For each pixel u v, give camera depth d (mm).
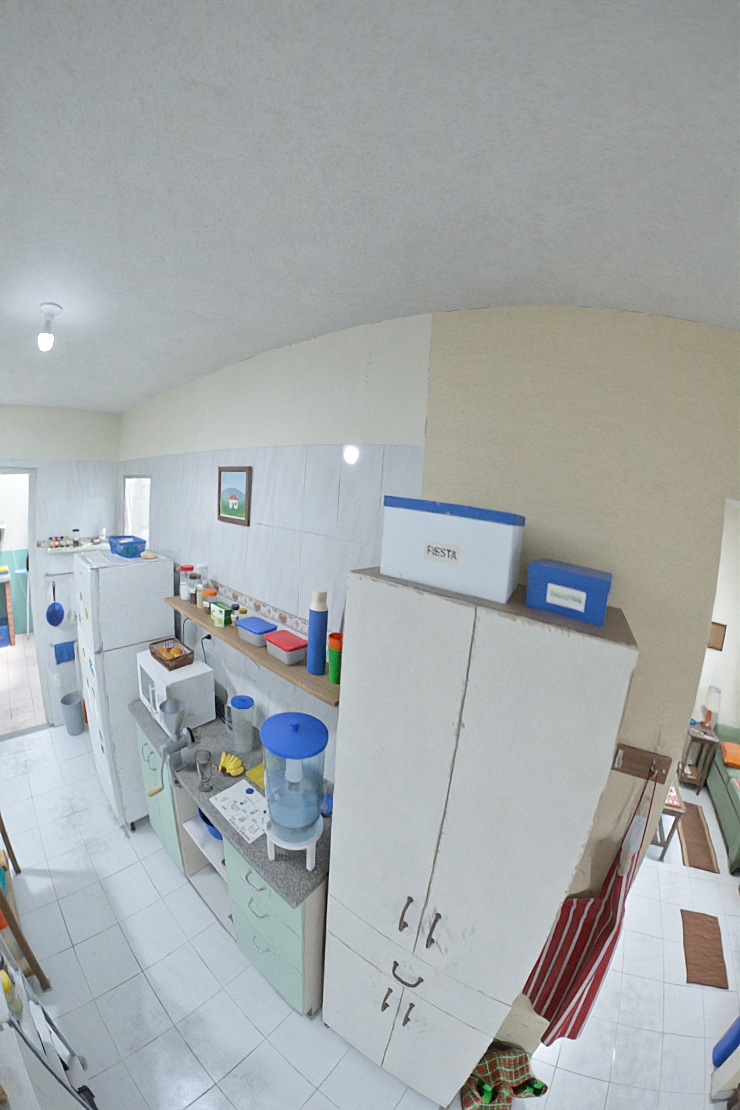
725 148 189
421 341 1180
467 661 753
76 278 799
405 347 1219
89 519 2926
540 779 662
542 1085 803
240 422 1804
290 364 1563
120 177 483
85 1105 396
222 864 1544
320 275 987
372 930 969
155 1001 1108
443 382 1147
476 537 805
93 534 2982
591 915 847
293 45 294
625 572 852
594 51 200
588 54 209
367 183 601
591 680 597
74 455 2696
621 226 498
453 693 776
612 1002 1117
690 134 218
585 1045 958
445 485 1174
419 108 402
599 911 818
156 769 1798
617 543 863
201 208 653
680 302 609
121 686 1951
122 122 352
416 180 575
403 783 868
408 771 857
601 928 780
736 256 356
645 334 743
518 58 265
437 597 787
